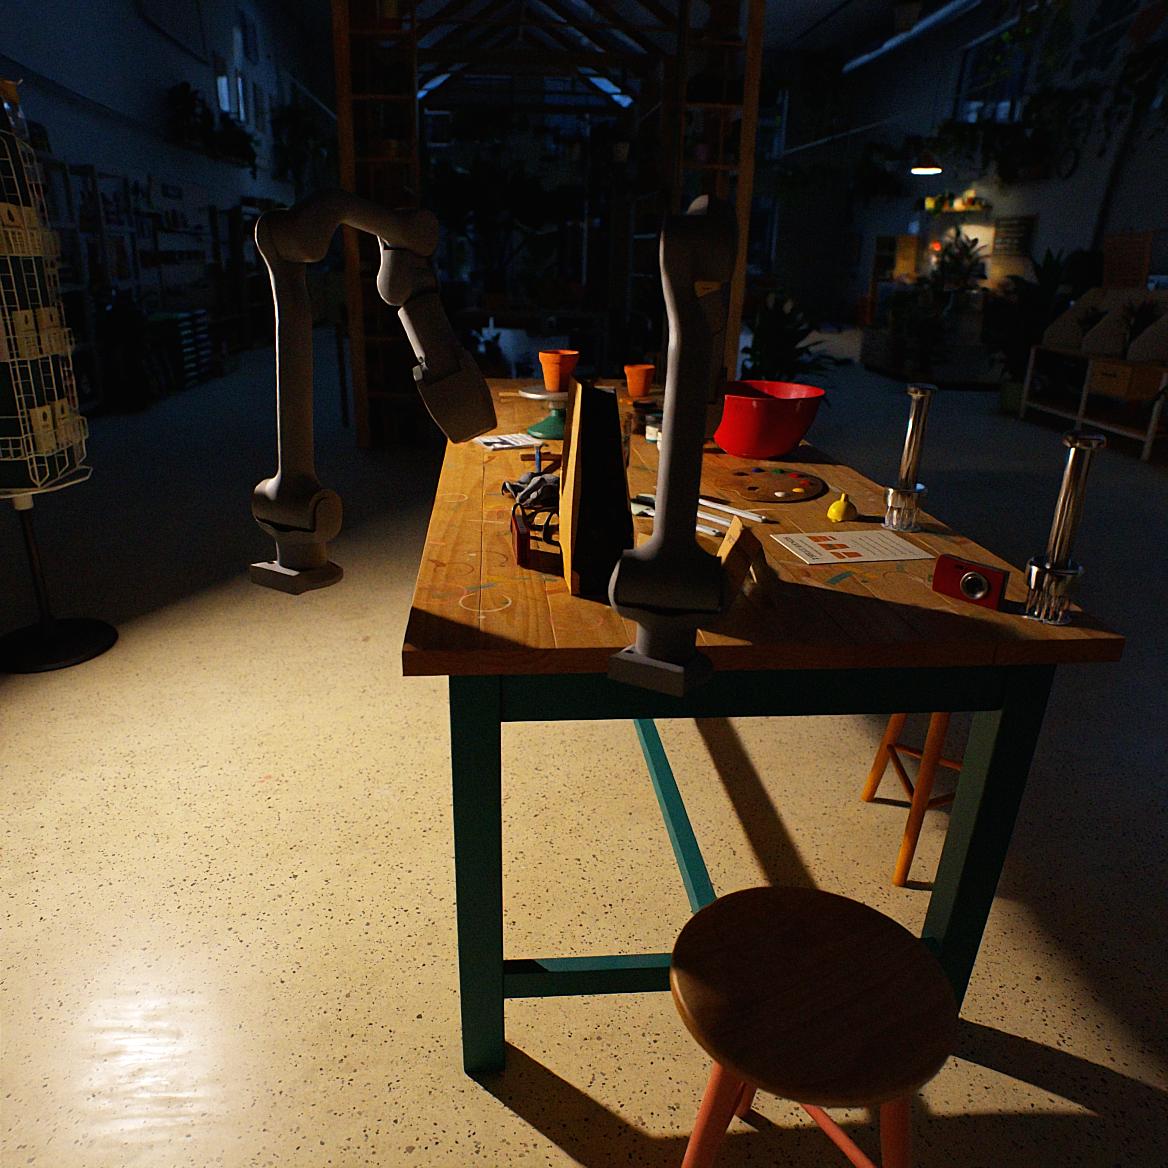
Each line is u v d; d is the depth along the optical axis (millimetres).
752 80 4972
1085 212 10609
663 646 919
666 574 892
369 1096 1289
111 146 7782
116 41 7989
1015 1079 1325
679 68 5046
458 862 1178
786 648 1033
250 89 12381
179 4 9589
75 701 2419
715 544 1303
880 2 13755
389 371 6024
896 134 15568
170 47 9277
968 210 12817
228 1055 1348
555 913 1673
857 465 5389
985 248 12858
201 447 5599
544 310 7519
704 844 1877
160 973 1502
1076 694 2553
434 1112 1267
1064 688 2589
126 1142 1209
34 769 2091
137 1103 1262
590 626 1072
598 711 1116
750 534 1147
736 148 5317
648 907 1692
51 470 2505
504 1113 1269
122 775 2081
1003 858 1250
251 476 4888
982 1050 1374
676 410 888
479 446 2078
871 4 13843
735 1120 1261
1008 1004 1463
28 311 2329
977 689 1146
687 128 6436
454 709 1088
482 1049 1316
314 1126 1238
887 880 1773
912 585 1227
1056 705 2487
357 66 5292
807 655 1039
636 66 7265
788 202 18118
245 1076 1313
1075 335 6992
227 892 1708
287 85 14692
